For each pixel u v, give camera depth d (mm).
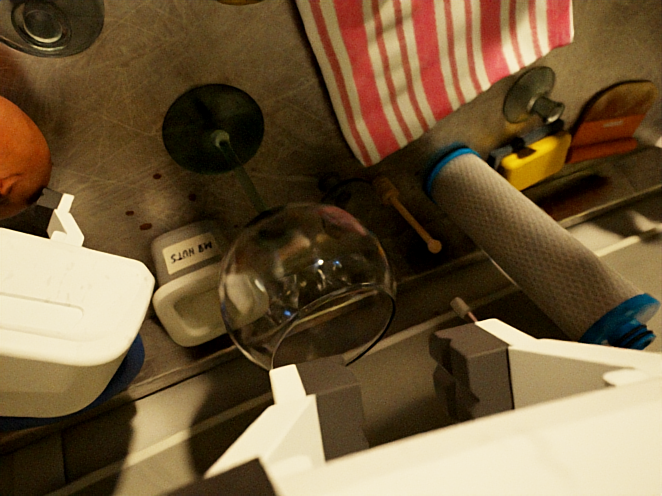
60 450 410
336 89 379
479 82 447
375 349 474
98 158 346
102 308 240
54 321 227
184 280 364
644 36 554
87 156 341
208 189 406
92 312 236
